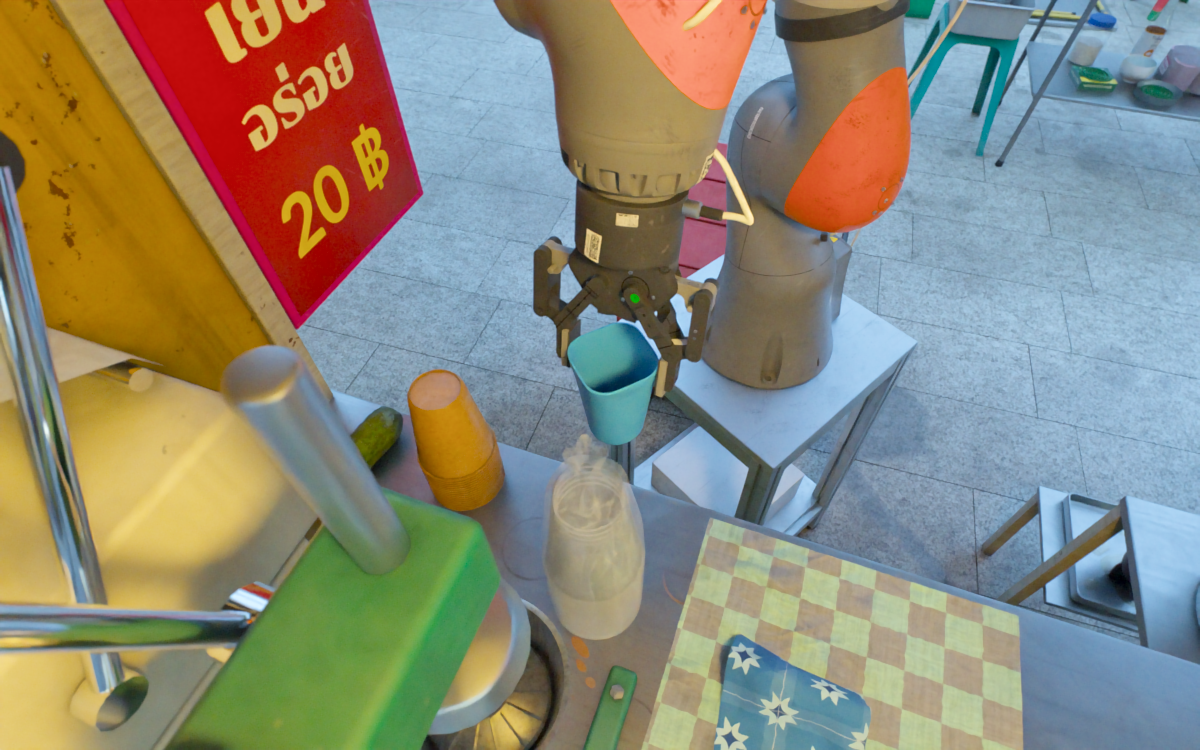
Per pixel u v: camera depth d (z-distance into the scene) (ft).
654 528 2.409
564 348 1.680
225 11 1.886
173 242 1.925
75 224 1.654
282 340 2.418
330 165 2.452
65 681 0.969
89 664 0.948
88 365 1.088
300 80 2.211
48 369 0.772
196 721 0.725
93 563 0.895
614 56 1.054
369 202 2.724
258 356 0.573
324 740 0.713
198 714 0.730
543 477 2.547
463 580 0.859
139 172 1.774
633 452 4.679
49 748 0.973
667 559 2.332
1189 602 3.017
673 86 1.085
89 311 1.745
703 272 3.972
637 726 1.990
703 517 2.437
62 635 0.590
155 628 0.692
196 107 1.879
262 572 1.330
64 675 0.965
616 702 1.961
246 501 1.231
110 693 0.977
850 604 2.225
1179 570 3.115
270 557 1.341
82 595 0.897
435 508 0.900
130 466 1.068
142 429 1.115
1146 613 2.985
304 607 0.806
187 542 1.121
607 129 1.150
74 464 0.834
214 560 1.193
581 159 1.224
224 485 1.167
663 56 1.043
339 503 0.686
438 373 2.149
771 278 3.002
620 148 1.166
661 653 2.126
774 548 2.355
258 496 1.259
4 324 0.725
